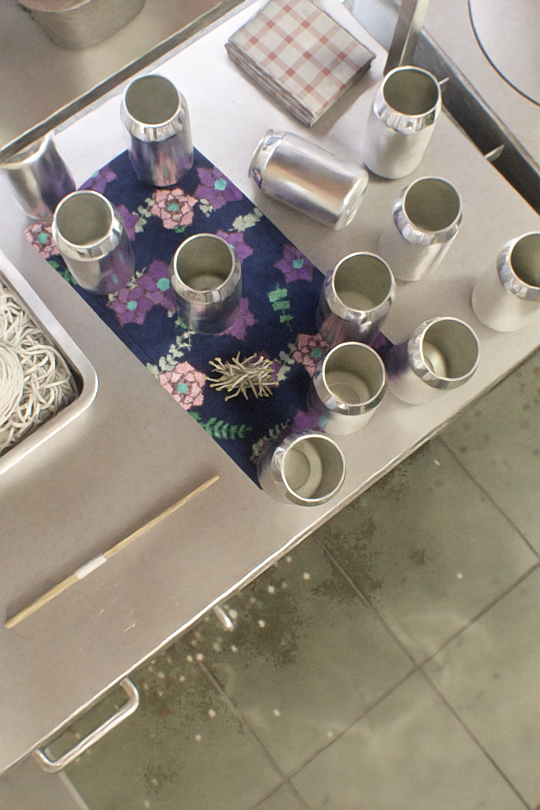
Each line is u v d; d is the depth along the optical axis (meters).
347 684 1.476
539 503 1.553
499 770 1.446
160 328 0.850
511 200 0.889
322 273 0.865
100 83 0.543
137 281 0.862
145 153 0.816
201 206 0.882
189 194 0.885
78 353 0.796
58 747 1.451
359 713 1.465
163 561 0.799
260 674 1.480
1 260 0.818
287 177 0.831
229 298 0.762
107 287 0.830
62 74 0.544
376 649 1.490
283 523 0.808
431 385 0.739
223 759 1.447
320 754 1.449
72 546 0.802
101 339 0.852
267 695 1.472
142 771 1.442
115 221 0.760
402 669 1.482
